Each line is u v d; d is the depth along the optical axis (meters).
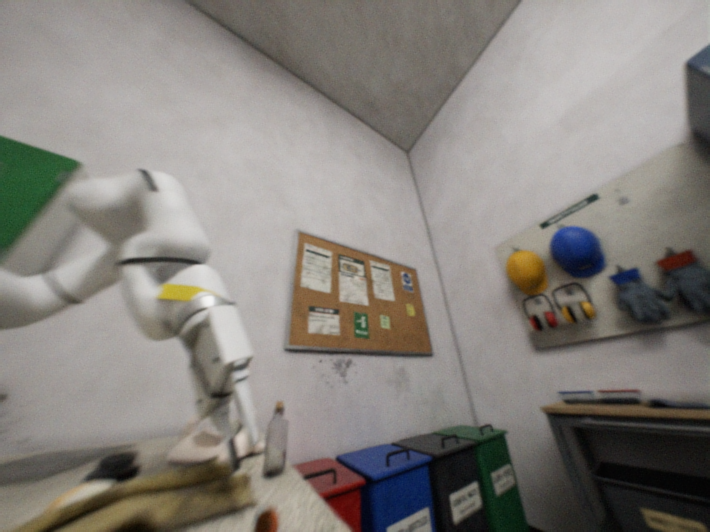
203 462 0.337
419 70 2.205
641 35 1.120
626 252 1.036
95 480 0.303
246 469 0.365
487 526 0.864
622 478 0.902
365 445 1.064
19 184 0.637
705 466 0.777
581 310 1.147
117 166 0.953
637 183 1.039
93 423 0.635
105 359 0.702
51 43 1.004
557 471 1.131
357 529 0.614
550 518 1.121
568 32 1.440
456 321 1.860
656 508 0.704
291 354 1.049
